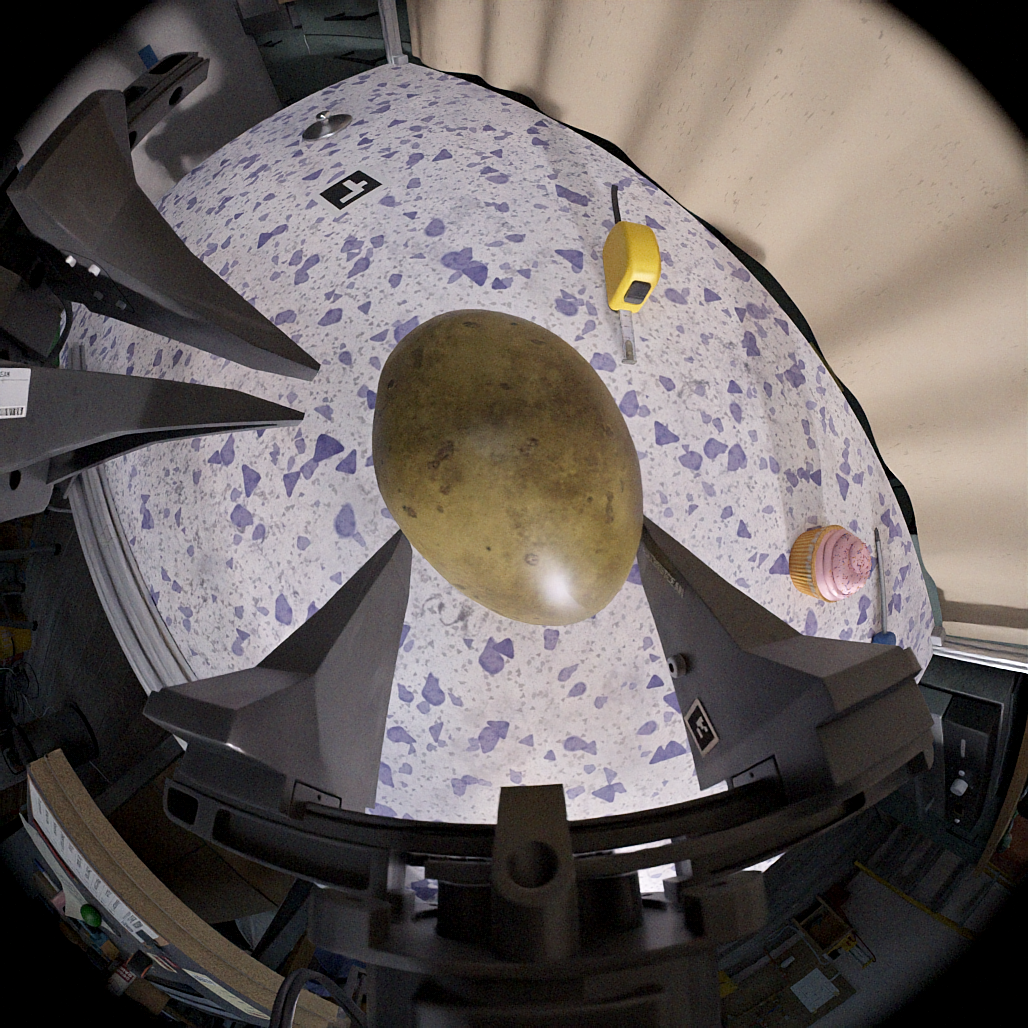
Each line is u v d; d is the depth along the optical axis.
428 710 0.226
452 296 0.247
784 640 0.060
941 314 0.129
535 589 0.081
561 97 0.239
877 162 0.097
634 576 0.241
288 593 0.225
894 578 0.260
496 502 0.072
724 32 0.081
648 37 0.127
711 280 0.264
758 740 0.053
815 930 0.754
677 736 0.235
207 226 0.238
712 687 0.071
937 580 0.260
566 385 0.074
